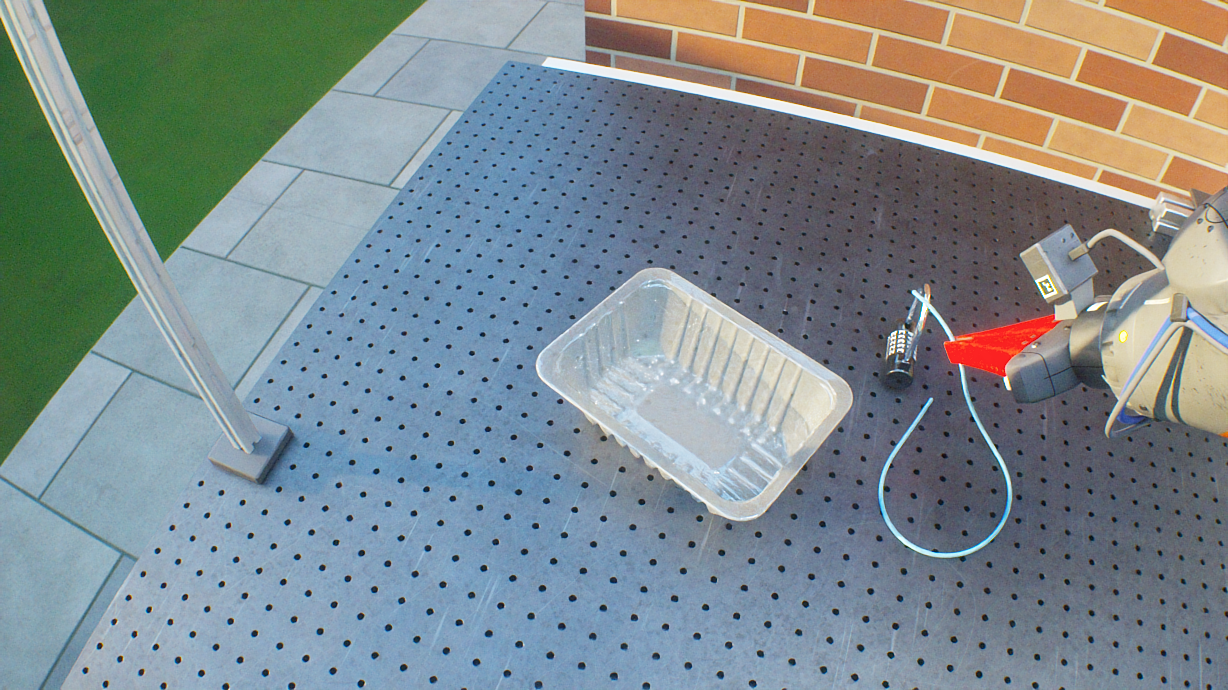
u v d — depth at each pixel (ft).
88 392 5.460
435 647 1.848
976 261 2.795
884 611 1.917
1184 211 2.848
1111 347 1.454
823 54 4.224
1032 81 3.874
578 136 3.251
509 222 2.890
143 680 1.719
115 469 5.017
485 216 2.912
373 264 2.741
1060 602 1.904
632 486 2.173
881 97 4.292
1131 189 4.082
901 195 3.037
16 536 4.582
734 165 3.135
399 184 7.122
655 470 2.208
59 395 5.427
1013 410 2.342
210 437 5.245
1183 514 2.062
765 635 1.882
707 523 2.097
